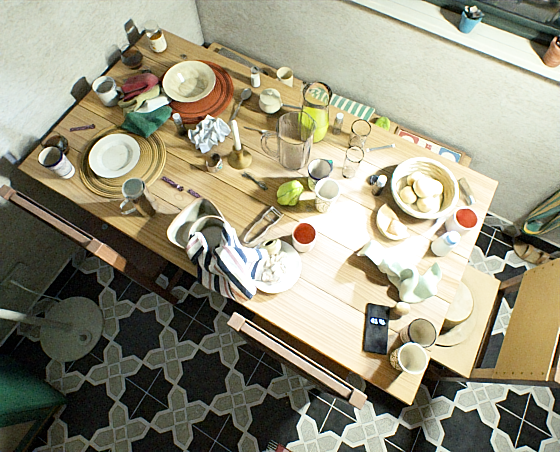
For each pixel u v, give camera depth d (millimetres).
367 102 1788
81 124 1420
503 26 1241
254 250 1117
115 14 1450
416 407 1736
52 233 1713
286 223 1261
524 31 1227
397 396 1062
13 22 1140
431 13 1284
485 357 1814
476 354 1414
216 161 1353
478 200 1288
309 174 1206
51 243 1738
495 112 1461
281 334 1433
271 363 1814
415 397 1752
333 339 1122
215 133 1365
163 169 1343
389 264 1139
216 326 1880
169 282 1965
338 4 1430
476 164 1746
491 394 1754
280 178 1324
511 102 1390
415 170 1317
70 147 1390
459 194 1297
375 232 1247
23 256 1622
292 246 1231
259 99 1397
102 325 1874
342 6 1428
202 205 1244
